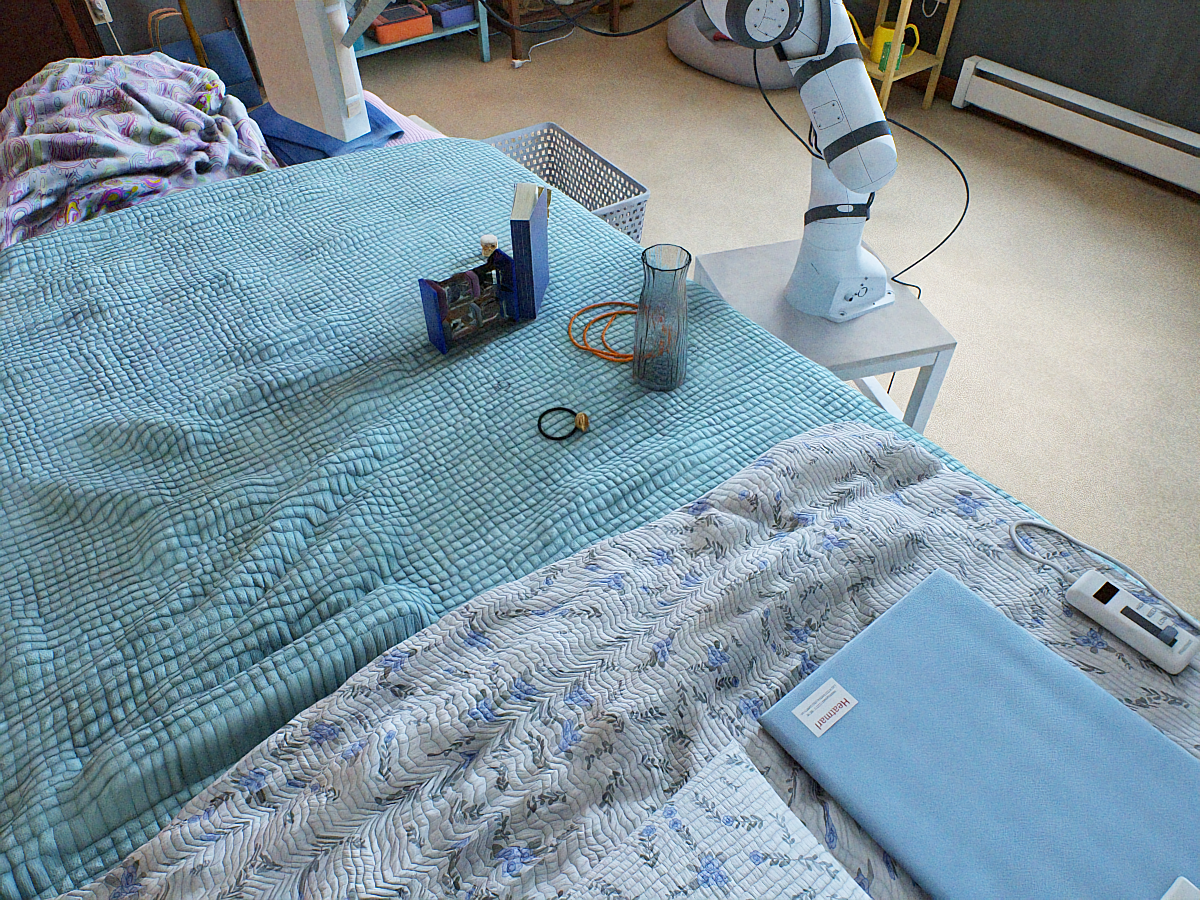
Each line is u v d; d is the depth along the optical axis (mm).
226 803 781
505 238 1525
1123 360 2312
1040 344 2361
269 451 1140
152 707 856
